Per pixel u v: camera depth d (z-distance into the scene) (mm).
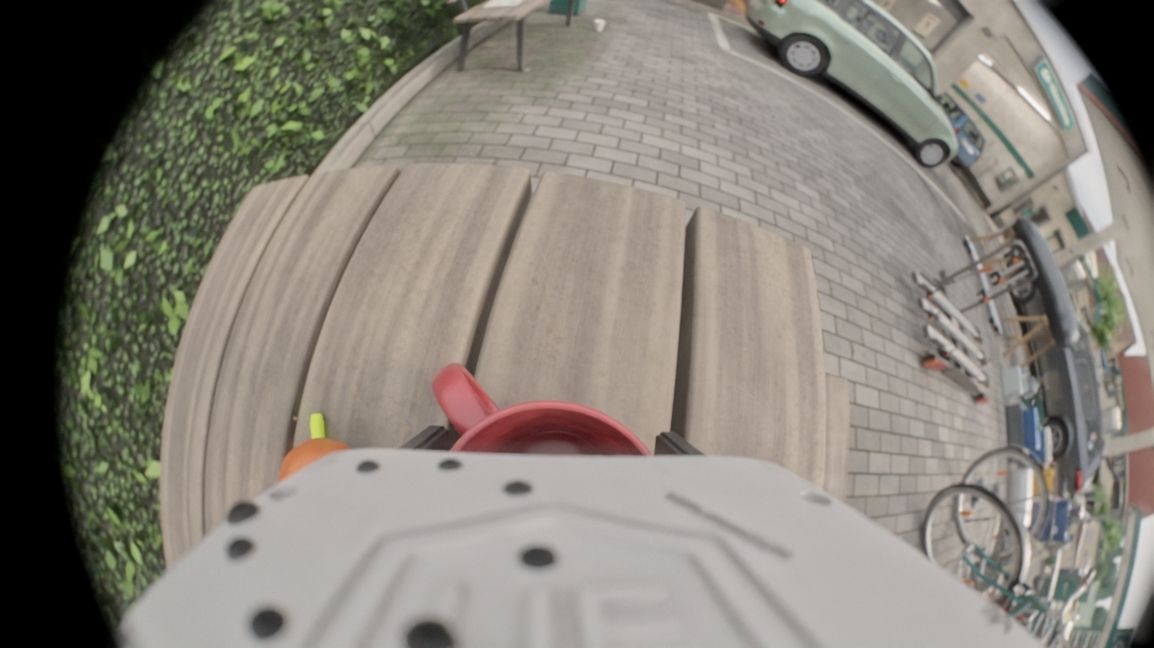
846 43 1497
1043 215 2758
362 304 185
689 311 246
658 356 220
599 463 55
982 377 1456
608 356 213
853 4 1022
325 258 183
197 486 107
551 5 1540
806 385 242
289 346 164
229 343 145
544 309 212
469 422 108
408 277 196
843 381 628
